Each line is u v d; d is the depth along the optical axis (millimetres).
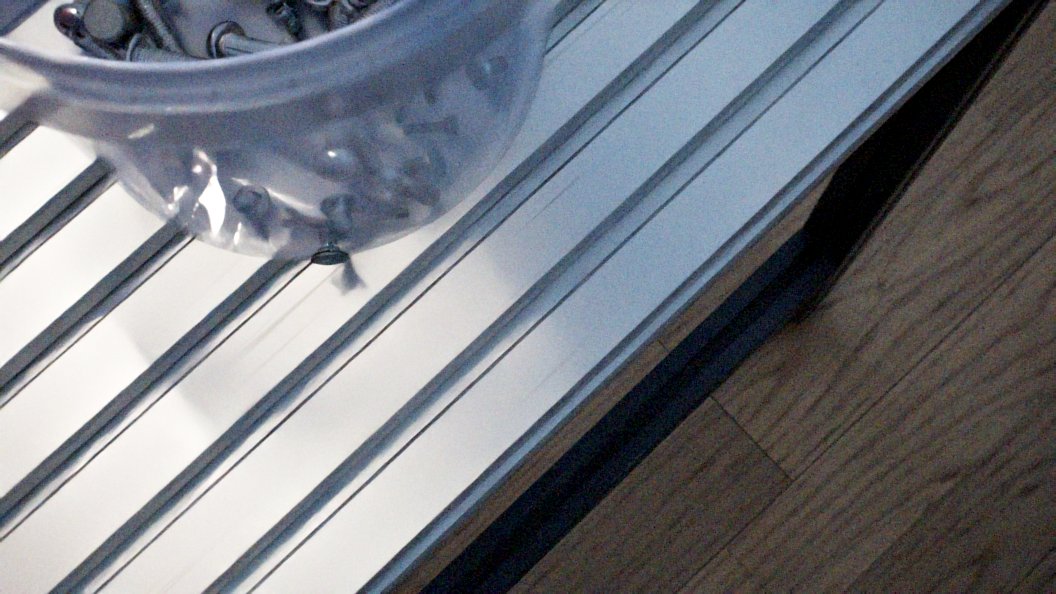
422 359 507
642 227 518
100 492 497
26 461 500
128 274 525
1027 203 1430
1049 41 1470
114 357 509
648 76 545
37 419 504
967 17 537
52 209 526
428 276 527
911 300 1408
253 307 525
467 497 505
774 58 533
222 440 503
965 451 1373
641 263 515
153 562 492
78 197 535
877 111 541
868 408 1383
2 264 529
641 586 1345
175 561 492
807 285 1184
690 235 517
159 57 494
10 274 516
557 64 533
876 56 533
